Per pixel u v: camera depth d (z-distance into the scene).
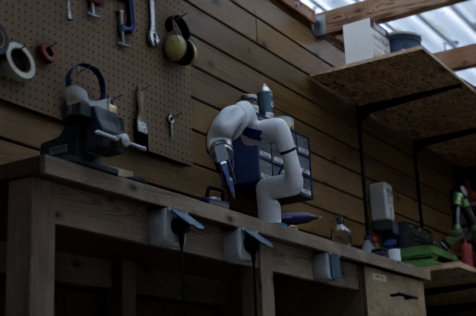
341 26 4.486
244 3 3.979
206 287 3.244
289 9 4.335
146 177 3.146
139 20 3.237
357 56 4.281
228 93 3.722
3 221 2.235
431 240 4.969
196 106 3.499
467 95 4.740
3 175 1.871
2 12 2.655
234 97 3.758
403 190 5.201
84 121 1.964
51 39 2.817
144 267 2.961
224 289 3.340
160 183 3.210
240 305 3.312
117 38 3.107
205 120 3.536
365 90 4.599
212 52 3.673
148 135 3.159
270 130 3.158
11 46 2.616
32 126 2.710
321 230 4.222
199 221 2.334
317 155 4.347
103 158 2.966
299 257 2.761
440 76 4.453
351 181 4.608
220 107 3.648
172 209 2.134
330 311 3.122
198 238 2.318
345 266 3.025
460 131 5.334
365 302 3.065
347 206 4.514
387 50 4.394
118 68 3.082
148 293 2.955
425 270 3.512
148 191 2.092
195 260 2.894
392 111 4.937
